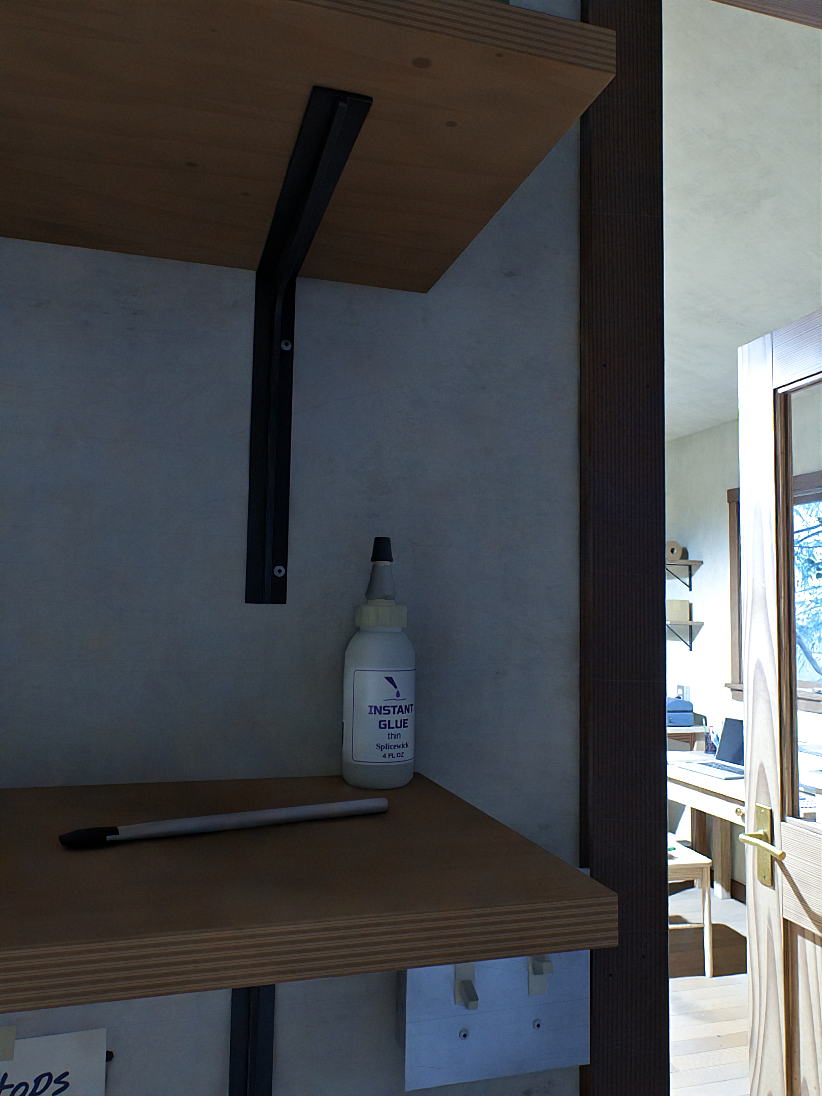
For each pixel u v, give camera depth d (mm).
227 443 515
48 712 475
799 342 1640
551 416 580
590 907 301
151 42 315
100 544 489
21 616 474
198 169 405
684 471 4916
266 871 323
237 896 294
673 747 4911
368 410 542
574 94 342
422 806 437
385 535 540
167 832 361
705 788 3583
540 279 585
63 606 481
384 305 551
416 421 551
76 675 480
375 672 479
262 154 391
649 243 595
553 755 562
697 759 4112
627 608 568
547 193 592
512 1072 489
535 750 559
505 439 569
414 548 545
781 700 1658
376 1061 514
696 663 4736
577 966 506
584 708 562
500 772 551
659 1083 550
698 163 1983
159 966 258
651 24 609
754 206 2184
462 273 569
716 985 3306
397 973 516
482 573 557
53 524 483
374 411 543
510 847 362
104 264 501
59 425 488
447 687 544
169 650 496
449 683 545
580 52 326
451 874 323
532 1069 493
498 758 551
